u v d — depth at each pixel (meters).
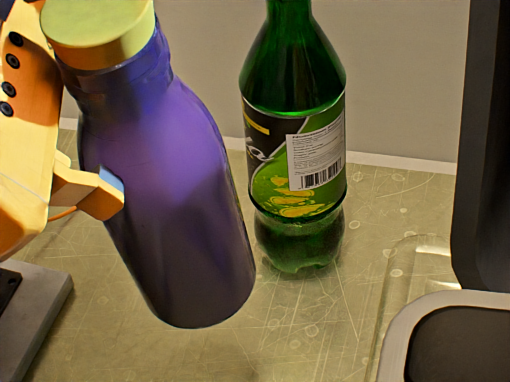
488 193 0.654
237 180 0.801
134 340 0.696
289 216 0.679
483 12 0.540
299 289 0.722
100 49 0.447
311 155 0.646
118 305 0.719
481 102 0.575
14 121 0.445
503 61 0.593
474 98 0.575
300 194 0.666
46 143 0.454
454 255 0.650
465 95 0.575
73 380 0.674
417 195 0.781
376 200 0.780
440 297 0.597
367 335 0.691
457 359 0.613
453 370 0.619
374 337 0.687
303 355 0.682
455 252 0.649
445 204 0.773
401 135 0.792
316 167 0.654
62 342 0.697
